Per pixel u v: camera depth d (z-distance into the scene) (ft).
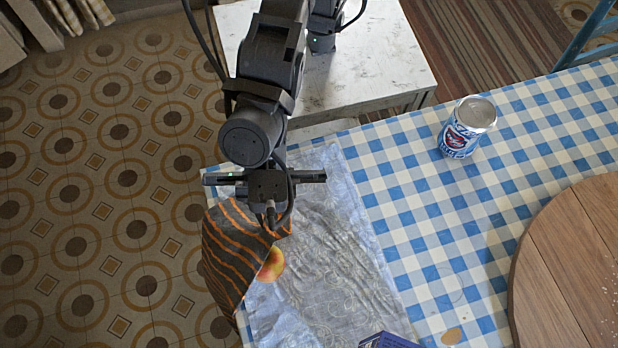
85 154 5.394
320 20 2.690
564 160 2.710
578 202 2.522
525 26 6.366
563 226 2.462
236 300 2.270
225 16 3.246
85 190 5.206
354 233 2.485
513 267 2.388
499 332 2.295
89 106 5.668
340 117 3.098
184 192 5.227
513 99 2.881
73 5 5.722
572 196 2.536
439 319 2.313
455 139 2.510
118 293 4.743
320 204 2.550
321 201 2.558
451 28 6.320
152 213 5.113
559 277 2.346
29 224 5.025
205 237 2.481
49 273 4.811
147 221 5.073
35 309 4.659
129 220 5.072
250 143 1.607
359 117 5.685
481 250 2.468
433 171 2.657
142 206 5.144
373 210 2.547
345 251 2.442
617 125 2.820
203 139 5.519
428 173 2.651
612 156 2.729
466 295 2.366
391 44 3.181
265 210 1.731
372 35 3.210
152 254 4.921
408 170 2.656
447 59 6.095
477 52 6.159
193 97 5.764
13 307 4.662
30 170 5.291
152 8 6.136
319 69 3.076
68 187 5.216
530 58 6.140
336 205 2.550
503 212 2.563
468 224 2.528
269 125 1.617
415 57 3.139
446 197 2.591
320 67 3.084
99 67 5.914
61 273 4.814
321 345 2.244
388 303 2.336
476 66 6.063
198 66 5.964
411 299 2.350
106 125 5.563
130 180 5.271
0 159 5.338
